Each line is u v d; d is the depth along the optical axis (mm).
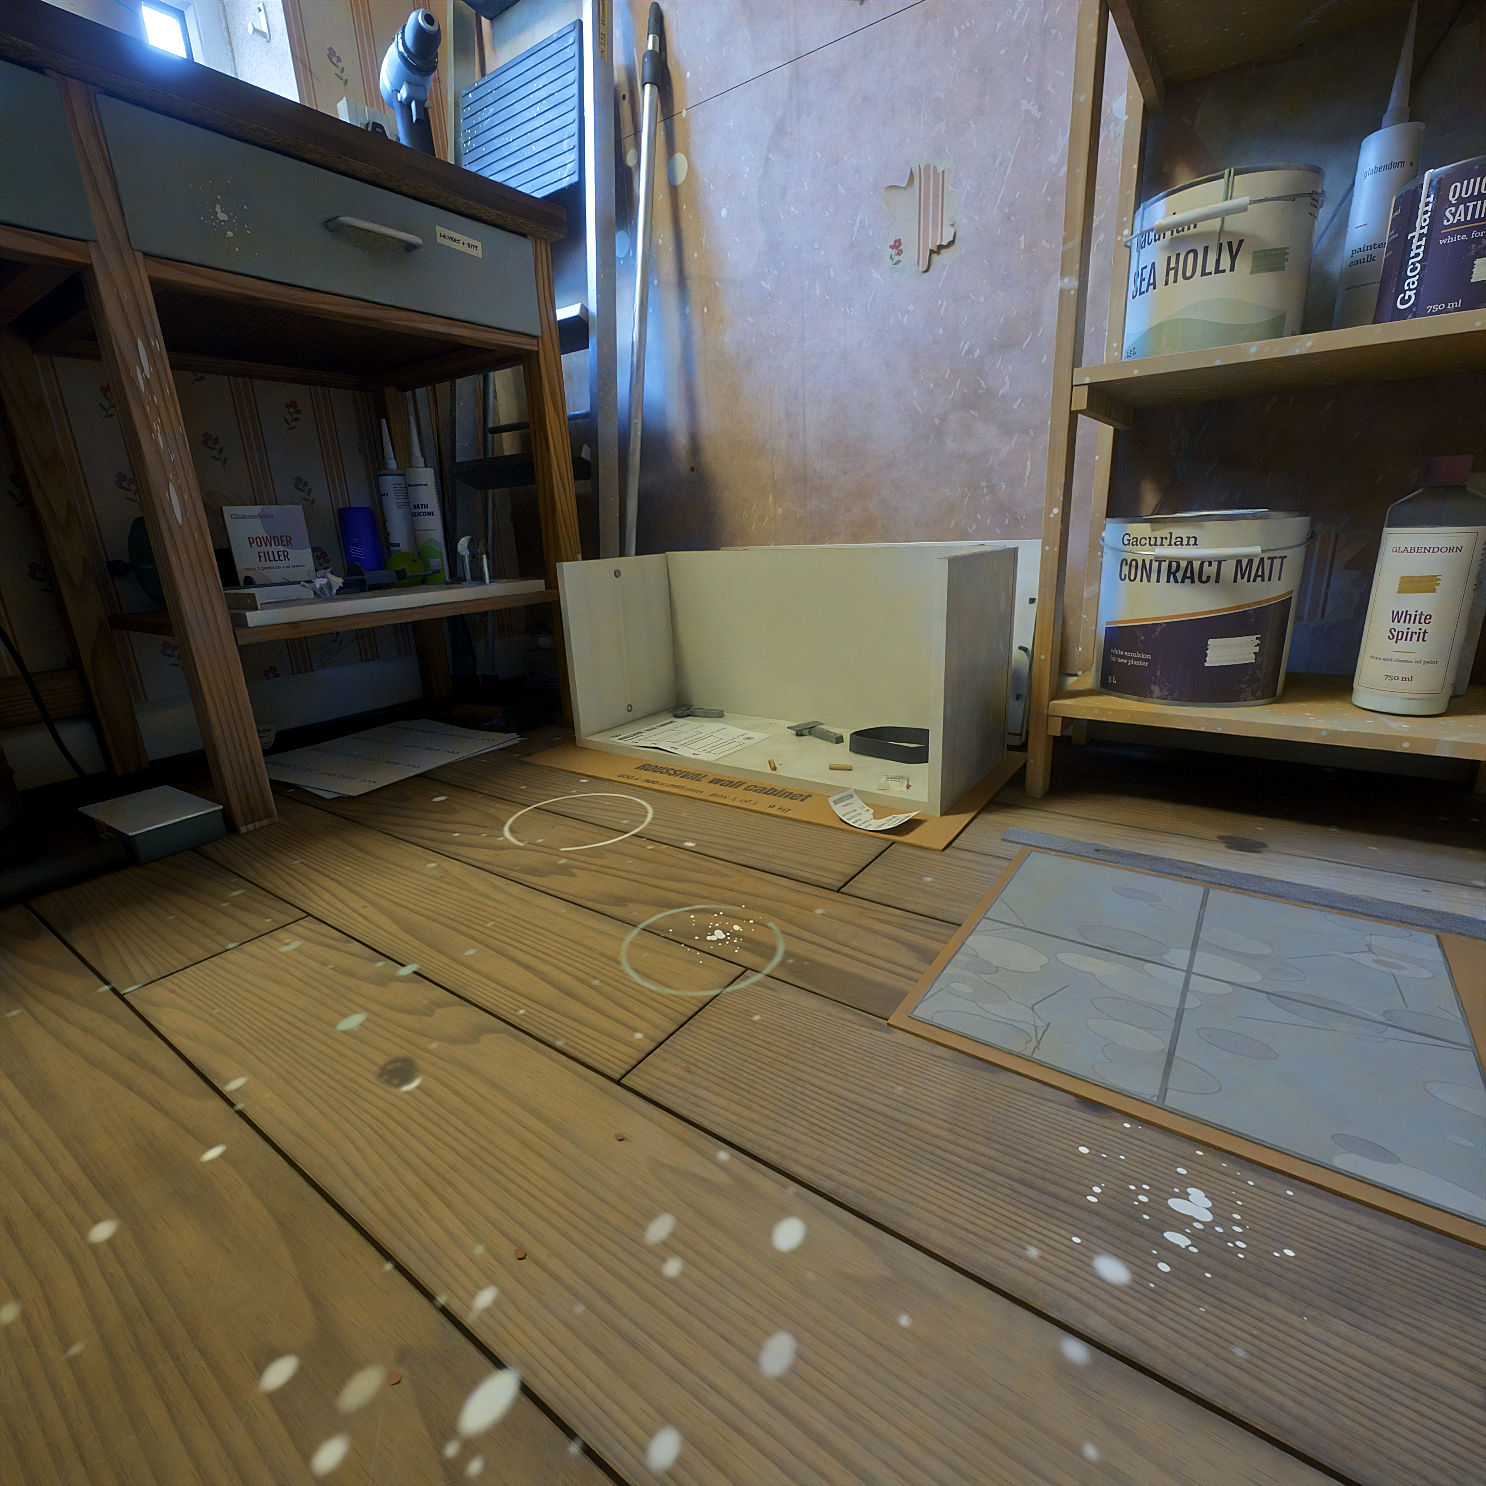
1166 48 794
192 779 1109
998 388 1064
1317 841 743
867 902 666
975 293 1050
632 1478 270
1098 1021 490
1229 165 861
